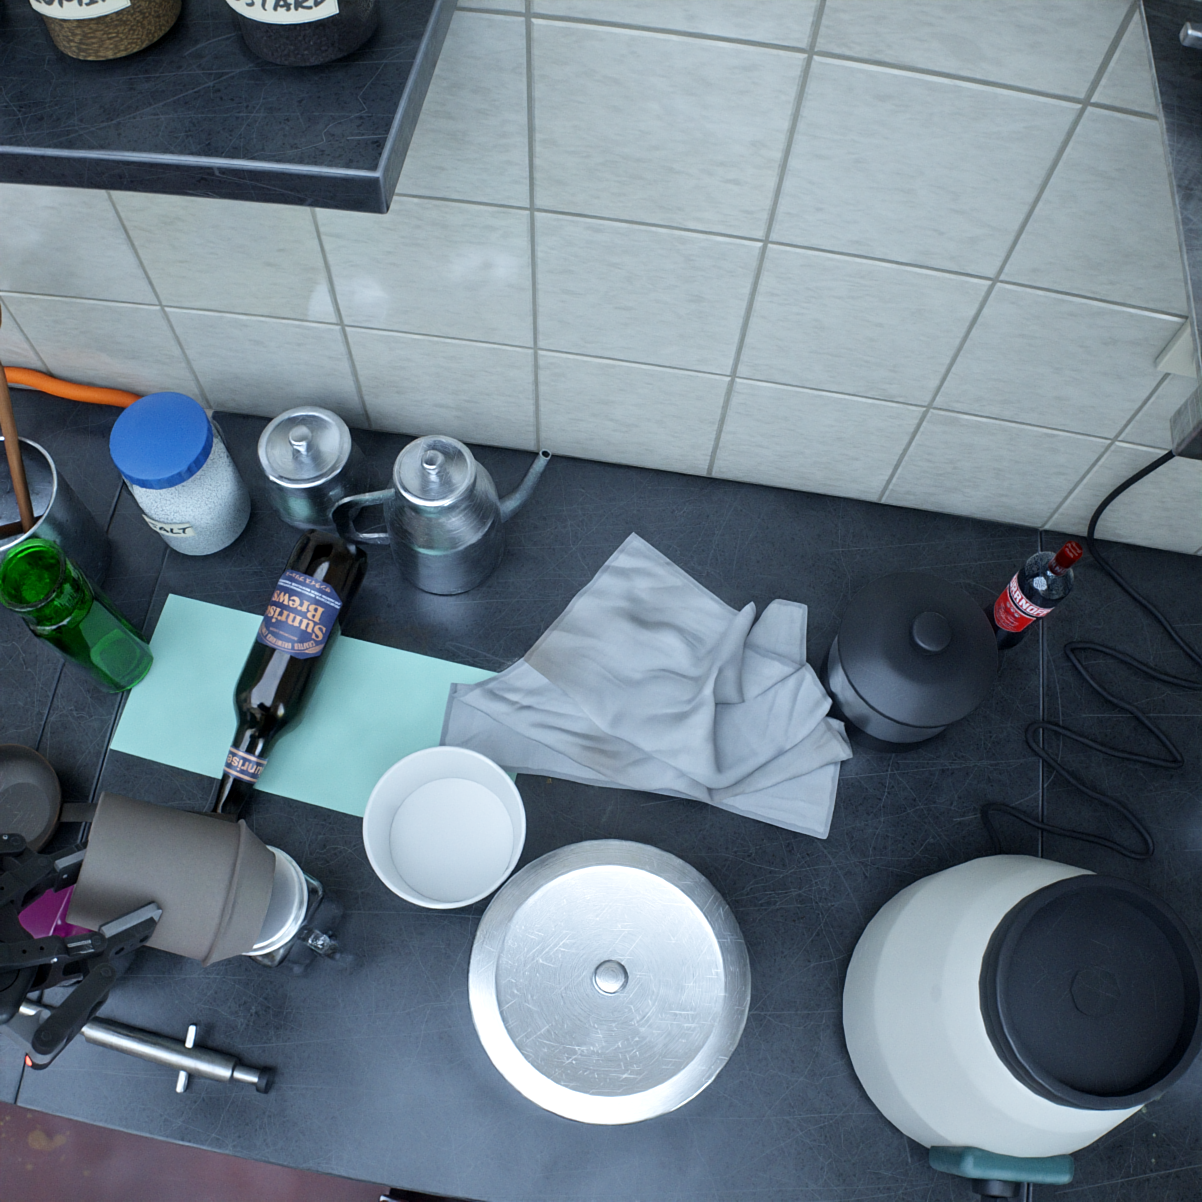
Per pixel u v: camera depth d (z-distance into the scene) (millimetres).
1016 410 807
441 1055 780
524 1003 725
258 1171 1463
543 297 771
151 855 591
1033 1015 608
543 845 842
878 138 595
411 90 467
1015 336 730
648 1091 705
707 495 961
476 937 741
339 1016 787
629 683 888
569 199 677
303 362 885
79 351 909
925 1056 663
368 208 463
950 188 619
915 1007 673
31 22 480
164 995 786
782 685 880
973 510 949
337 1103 763
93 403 977
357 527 937
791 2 522
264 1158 746
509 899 751
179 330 863
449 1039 784
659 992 731
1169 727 895
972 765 877
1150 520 915
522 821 780
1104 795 861
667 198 665
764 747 860
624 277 739
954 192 622
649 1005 728
